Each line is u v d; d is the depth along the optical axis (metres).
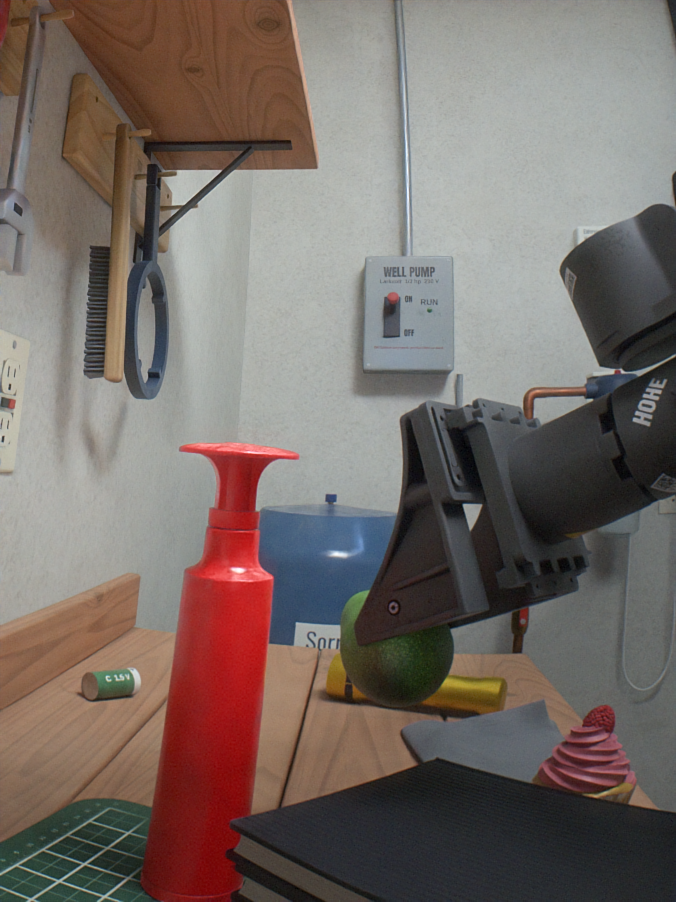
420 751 0.461
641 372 1.536
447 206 1.833
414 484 0.342
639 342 0.305
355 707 0.595
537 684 0.622
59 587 0.721
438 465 0.328
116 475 0.903
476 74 1.943
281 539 1.306
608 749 0.329
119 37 0.795
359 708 0.592
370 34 2.076
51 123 0.746
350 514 1.331
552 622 1.375
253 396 1.786
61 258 0.761
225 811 0.290
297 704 0.607
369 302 1.719
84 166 0.786
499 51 1.949
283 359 1.802
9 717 0.529
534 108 1.861
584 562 0.320
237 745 0.305
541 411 1.576
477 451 0.333
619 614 1.333
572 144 1.796
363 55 2.057
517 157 1.827
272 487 1.686
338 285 1.836
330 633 1.179
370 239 1.858
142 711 0.575
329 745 0.501
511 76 1.913
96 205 0.861
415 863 0.209
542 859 0.196
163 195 1.065
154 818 0.300
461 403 1.622
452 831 0.232
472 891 0.182
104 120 0.837
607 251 0.325
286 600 1.233
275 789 0.419
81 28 0.786
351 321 1.792
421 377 1.691
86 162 0.783
